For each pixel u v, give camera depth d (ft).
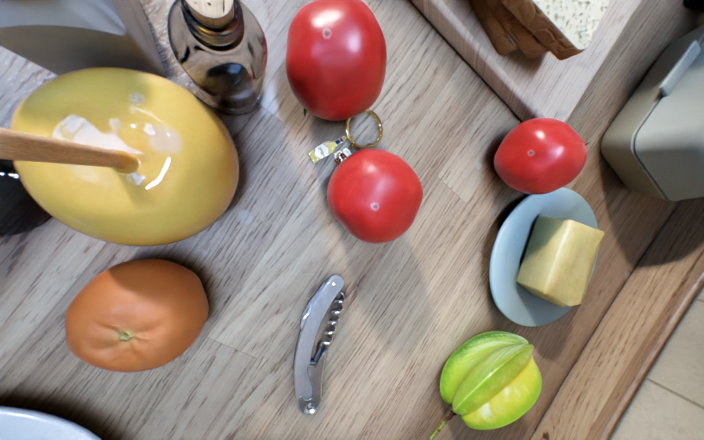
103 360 0.465
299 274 0.717
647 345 1.020
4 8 0.330
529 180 0.717
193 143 0.391
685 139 0.801
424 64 0.738
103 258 0.578
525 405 0.784
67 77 0.358
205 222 0.455
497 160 0.780
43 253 0.549
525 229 0.912
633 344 1.046
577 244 0.828
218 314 0.668
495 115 0.835
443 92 0.768
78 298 0.468
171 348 0.499
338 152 0.691
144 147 0.363
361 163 0.531
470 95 0.797
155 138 0.367
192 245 0.627
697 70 0.853
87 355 0.460
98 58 0.440
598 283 1.115
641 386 0.994
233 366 0.699
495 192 0.880
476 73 0.792
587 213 0.956
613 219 1.083
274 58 0.621
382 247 0.781
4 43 0.375
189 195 0.399
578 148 0.678
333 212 0.582
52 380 0.586
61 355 0.584
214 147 0.418
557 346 1.095
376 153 0.547
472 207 0.860
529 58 0.705
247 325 0.694
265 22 0.605
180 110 0.389
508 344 0.889
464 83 0.785
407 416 0.906
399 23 0.699
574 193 0.916
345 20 0.449
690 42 0.920
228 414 0.714
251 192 0.649
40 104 0.339
